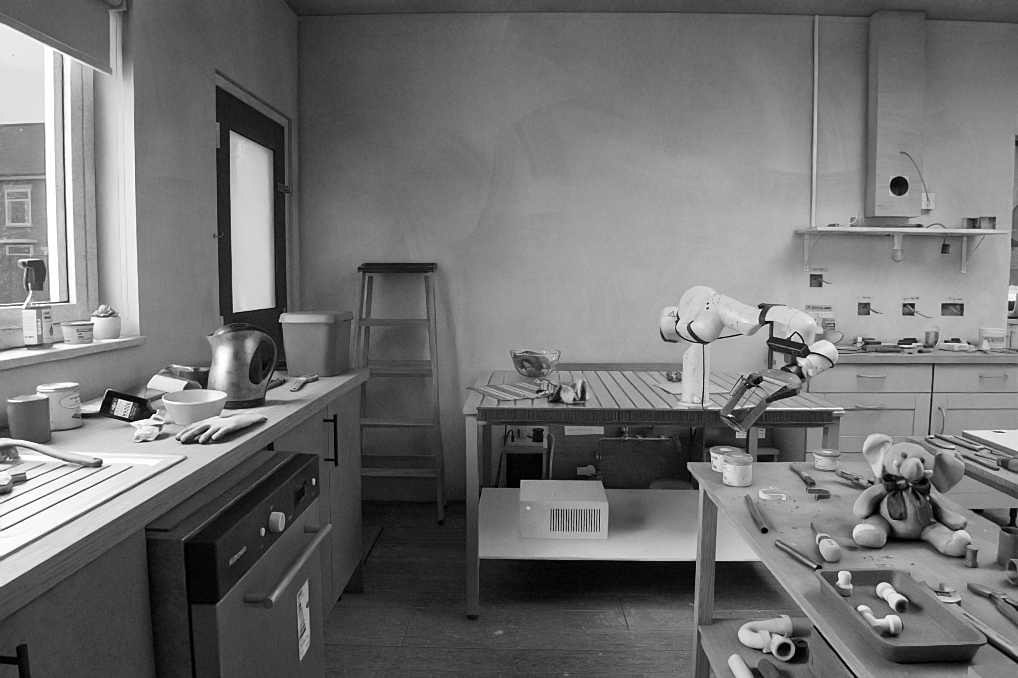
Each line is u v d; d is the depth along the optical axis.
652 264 3.615
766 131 3.541
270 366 1.888
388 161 3.608
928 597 1.058
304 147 3.614
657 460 3.681
